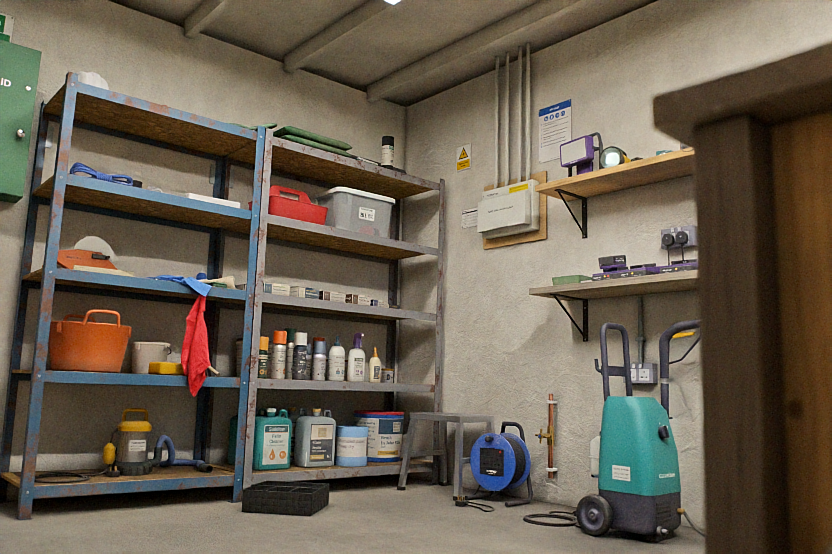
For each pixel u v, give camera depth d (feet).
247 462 10.324
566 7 10.648
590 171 10.810
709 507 2.502
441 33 12.228
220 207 10.457
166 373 9.792
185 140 11.361
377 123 14.565
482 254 12.840
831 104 2.476
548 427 11.016
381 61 13.367
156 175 11.359
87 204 10.516
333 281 13.449
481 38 12.011
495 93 12.890
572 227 11.366
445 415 11.526
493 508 10.213
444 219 13.750
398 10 11.511
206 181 11.927
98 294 10.552
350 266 13.749
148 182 11.260
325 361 11.764
